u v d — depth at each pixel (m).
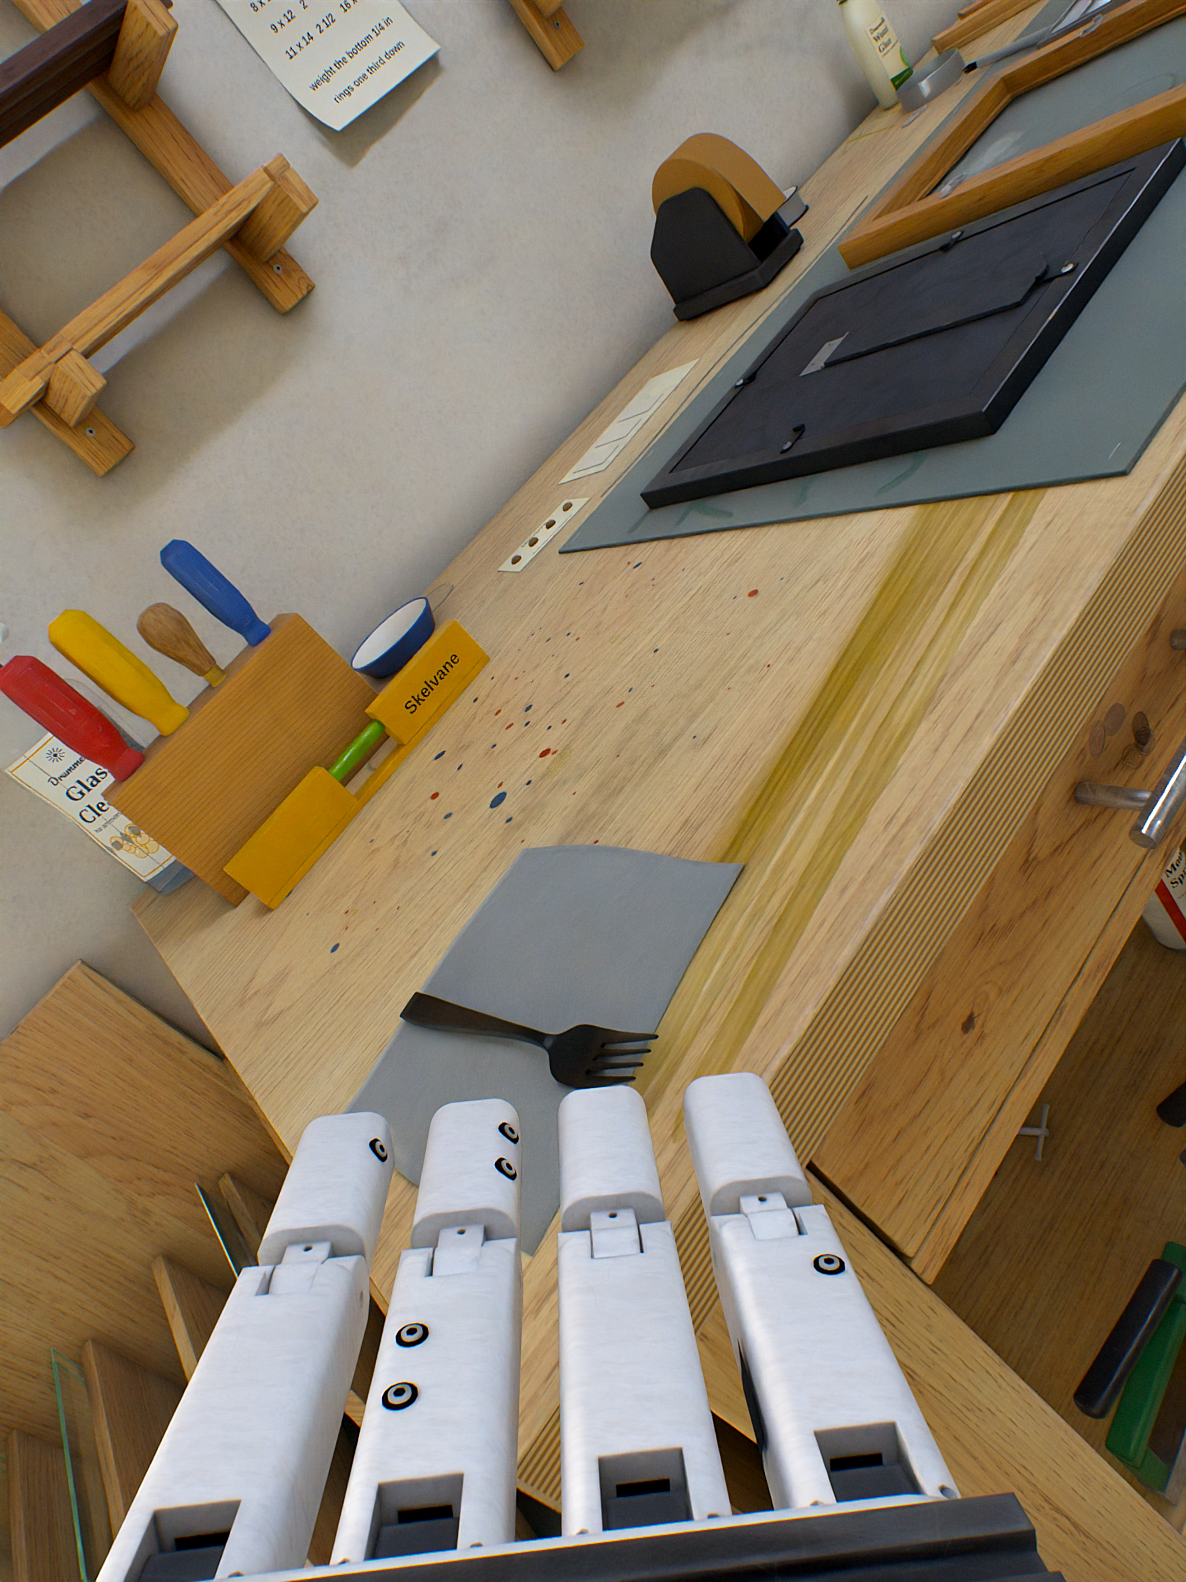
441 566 1.054
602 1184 0.142
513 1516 0.101
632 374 1.110
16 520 0.859
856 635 0.477
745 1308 0.116
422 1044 0.467
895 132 1.122
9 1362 0.884
